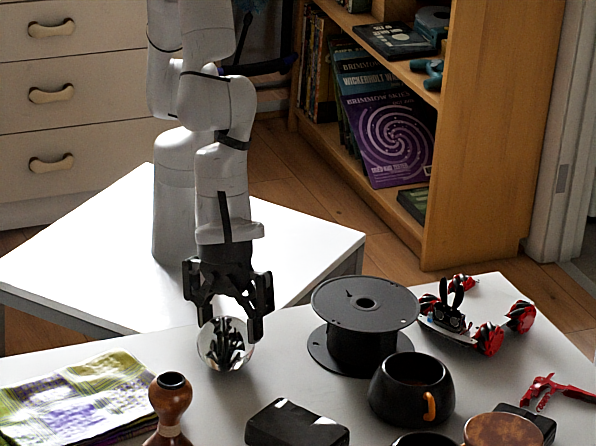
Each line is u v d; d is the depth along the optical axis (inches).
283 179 175.82
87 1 153.33
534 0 151.42
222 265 91.45
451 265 162.26
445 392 89.29
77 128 159.01
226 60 183.97
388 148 170.58
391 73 175.59
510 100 155.67
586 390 93.91
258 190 173.37
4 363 92.52
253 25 183.27
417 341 97.07
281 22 184.49
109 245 108.42
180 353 94.43
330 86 178.97
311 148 182.44
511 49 152.96
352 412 90.62
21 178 159.15
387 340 94.02
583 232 164.64
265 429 86.68
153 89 100.64
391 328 92.52
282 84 187.49
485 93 154.14
